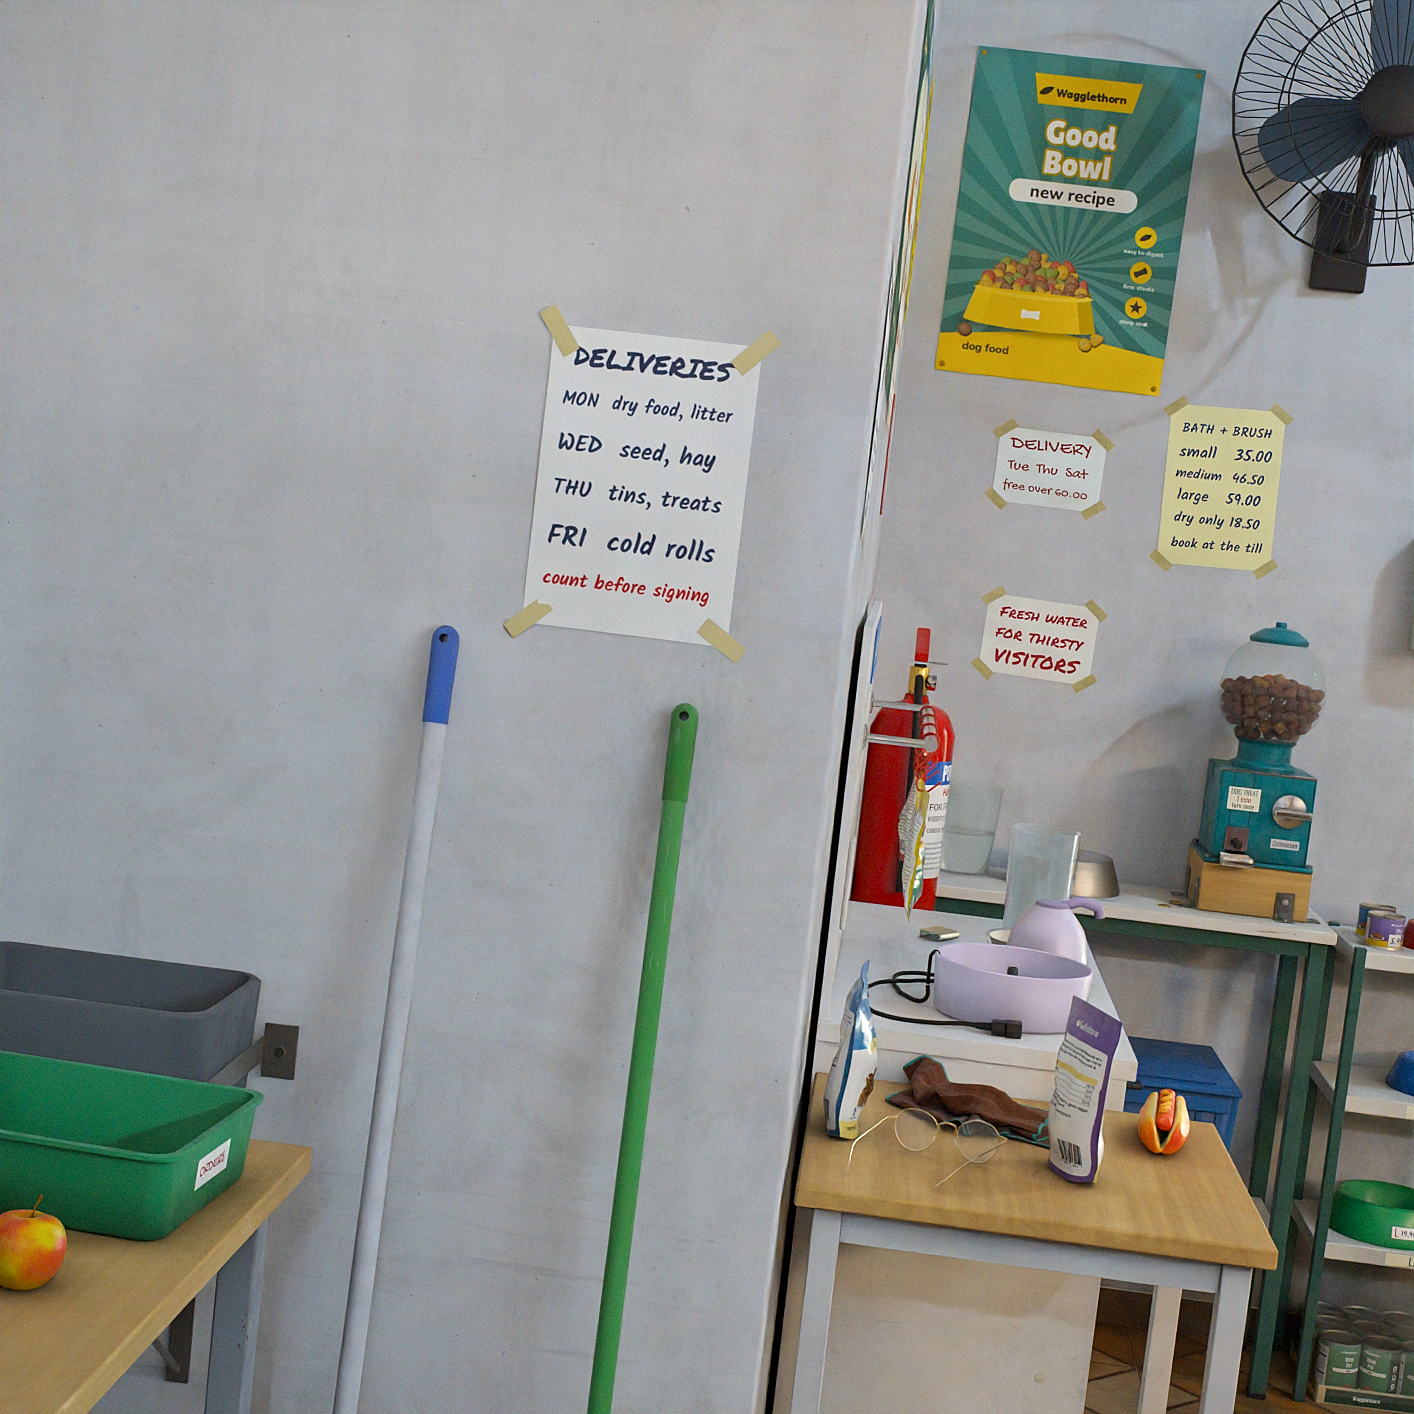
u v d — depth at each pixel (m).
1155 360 4.174
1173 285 4.160
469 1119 2.314
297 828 2.305
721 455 2.229
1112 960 4.279
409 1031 2.312
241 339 2.267
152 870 2.323
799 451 2.224
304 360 2.263
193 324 2.270
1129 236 4.160
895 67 2.184
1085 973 2.971
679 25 2.200
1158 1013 4.279
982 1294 2.829
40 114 2.266
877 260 2.202
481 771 2.282
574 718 2.268
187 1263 1.746
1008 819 4.275
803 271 2.209
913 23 2.180
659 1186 2.301
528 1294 2.324
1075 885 4.022
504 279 2.237
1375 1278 4.284
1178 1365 4.148
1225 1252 2.283
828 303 2.210
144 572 2.297
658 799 2.267
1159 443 4.189
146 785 2.316
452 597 2.269
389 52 2.229
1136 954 4.274
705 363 2.224
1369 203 3.778
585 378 2.235
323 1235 2.339
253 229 2.256
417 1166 2.323
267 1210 1.936
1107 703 4.239
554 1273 2.319
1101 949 4.279
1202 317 4.162
